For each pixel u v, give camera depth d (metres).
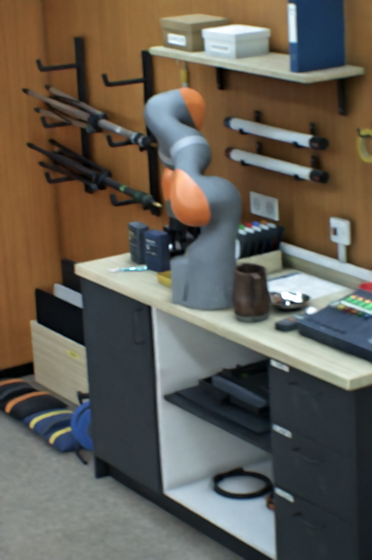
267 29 5.904
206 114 6.461
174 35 6.139
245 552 5.802
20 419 7.192
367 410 5.002
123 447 6.320
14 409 7.249
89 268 6.255
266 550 5.610
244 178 6.322
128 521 6.171
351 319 5.253
